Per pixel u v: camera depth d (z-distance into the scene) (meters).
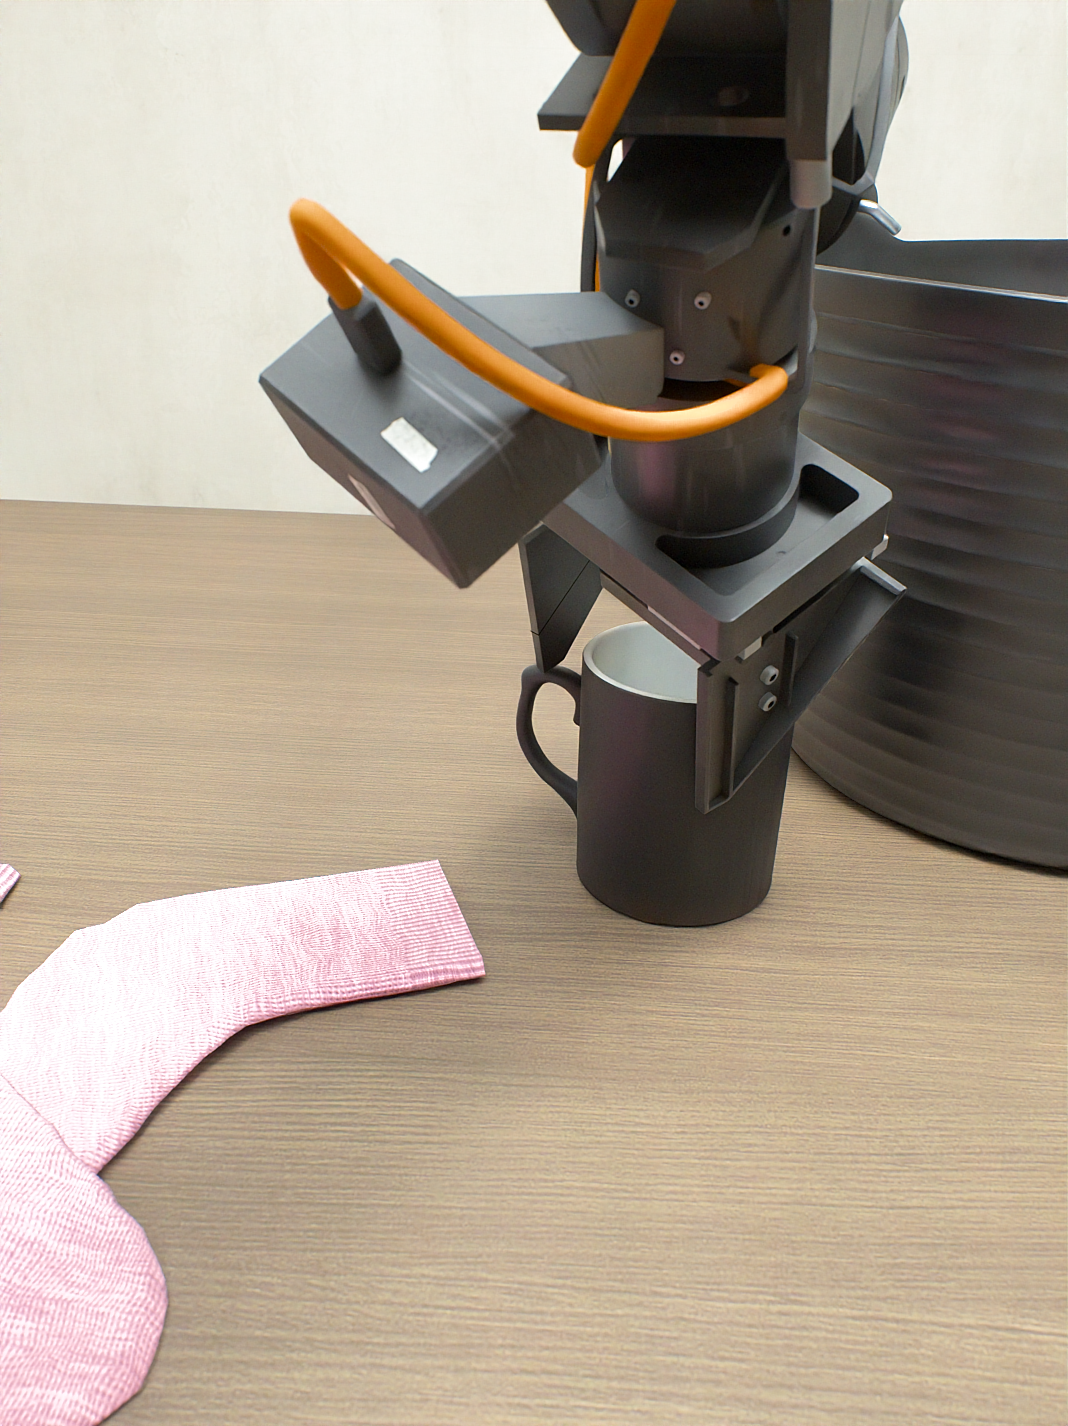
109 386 1.049
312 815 0.538
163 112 0.952
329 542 0.888
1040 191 0.921
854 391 0.461
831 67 0.252
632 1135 0.372
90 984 0.417
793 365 0.328
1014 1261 0.333
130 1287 0.310
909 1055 0.407
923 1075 0.399
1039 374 0.407
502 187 0.953
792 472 0.372
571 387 0.266
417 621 0.751
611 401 0.313
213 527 0.914
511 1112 0.379
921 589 0.473
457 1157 0.362
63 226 0.995
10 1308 0.299
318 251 0.251
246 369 1.032
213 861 0.503
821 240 0.347
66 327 1.030
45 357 1.043
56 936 0.455
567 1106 0.382
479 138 0.940
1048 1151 0.370
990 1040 0.415
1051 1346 0.310
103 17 0.928
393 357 0.278
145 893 0.481
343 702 0.644
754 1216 0.345
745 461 0.346
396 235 0.976
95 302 1.019
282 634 0.727
